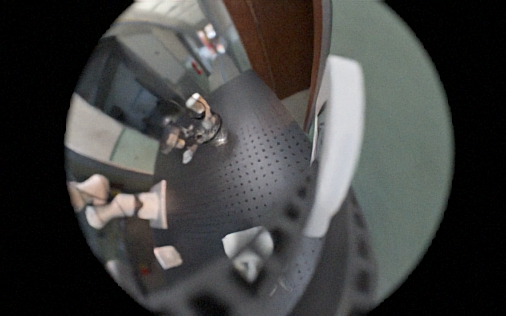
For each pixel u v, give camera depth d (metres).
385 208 0.109
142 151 0.515
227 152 0.327
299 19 0.439
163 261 0.158
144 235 0.886
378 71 0.061
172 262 0.179
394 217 0.079
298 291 0.102
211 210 0.266
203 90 2.012
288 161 0.245
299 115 1.170
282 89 1.181
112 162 0.262
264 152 0.278
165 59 0.892
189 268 0.197
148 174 0.518
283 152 0.258
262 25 0.478
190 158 0.394
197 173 0.347
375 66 0.061
